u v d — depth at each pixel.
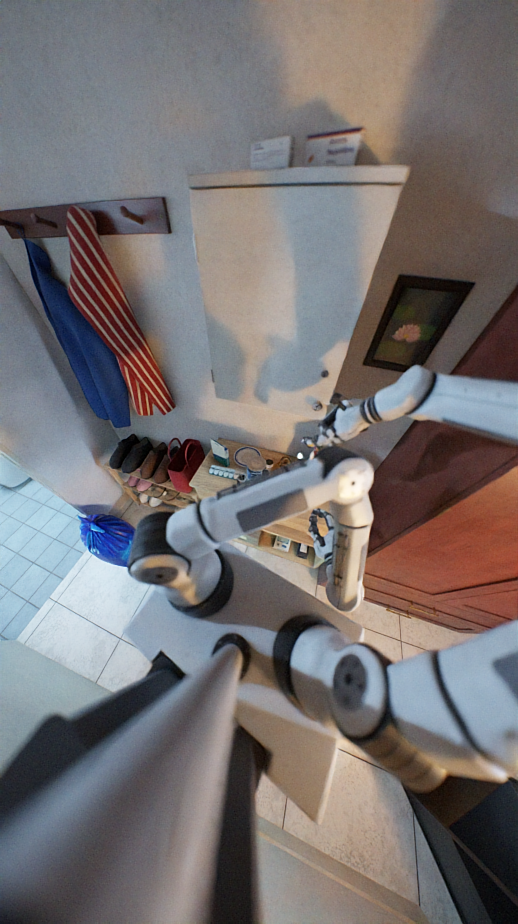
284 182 0.352
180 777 0.061
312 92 0.346
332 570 0.516
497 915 0.568
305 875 0.674
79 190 0.554
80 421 1.273
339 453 0.379
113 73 0.391
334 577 0.492
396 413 0.395
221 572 0.506
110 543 1.237
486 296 0.462
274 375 0.646
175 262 0.620
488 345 0.469
